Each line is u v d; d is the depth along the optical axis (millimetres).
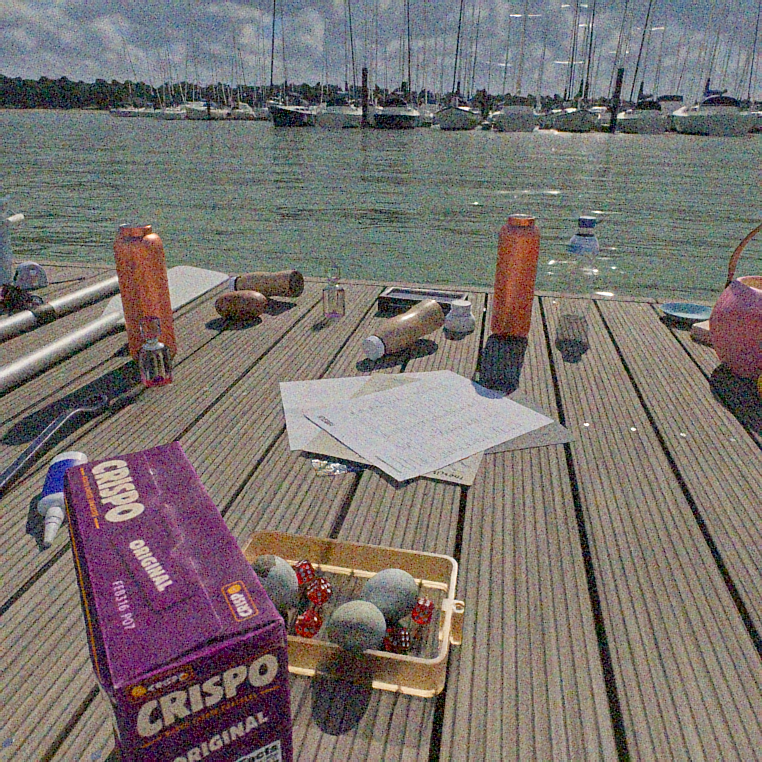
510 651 481
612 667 470
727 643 491
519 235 1064
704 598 537
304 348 1097
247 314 1229
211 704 230
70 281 1506
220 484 691
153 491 305
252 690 237
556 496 680
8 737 409
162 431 804
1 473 684
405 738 412
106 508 292
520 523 633
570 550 595
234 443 777
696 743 412
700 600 535
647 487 698
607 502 669
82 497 300
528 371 1014
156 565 256
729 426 840
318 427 818
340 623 451
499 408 878
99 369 996
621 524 633
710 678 460
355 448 764
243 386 940
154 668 210
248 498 667
